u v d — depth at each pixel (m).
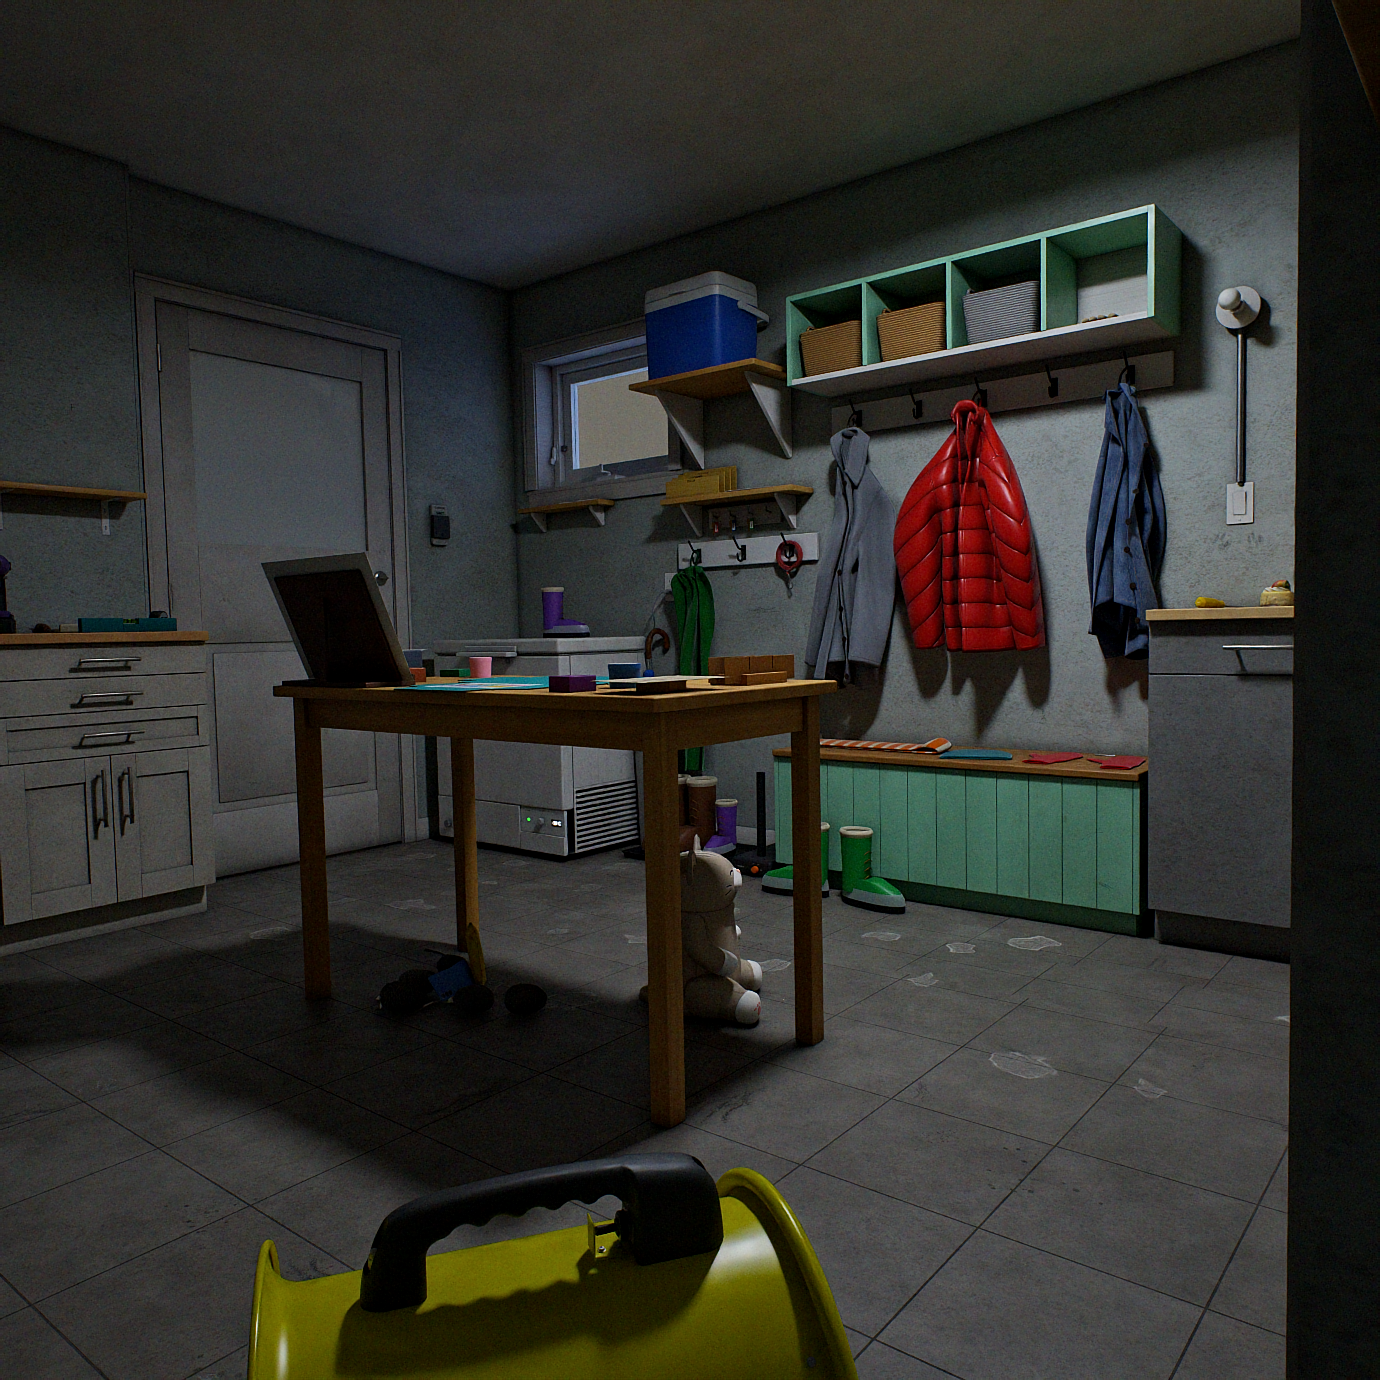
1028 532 3.232
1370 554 0.364
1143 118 3.154
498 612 4.893
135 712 3.190
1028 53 2.948
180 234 3.737
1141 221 2.977
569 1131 1.870
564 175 3.673
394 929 3.181
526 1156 1.784
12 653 2.933
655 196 3.866
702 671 4.228
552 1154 1.789
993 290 3.195
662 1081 1.873
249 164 3.537
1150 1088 1.994
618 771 4.255
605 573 4.622
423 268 4.536
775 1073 2.096
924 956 2.817
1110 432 3.177
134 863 3.196
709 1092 2.016
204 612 3.830
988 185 3.460
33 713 2.976
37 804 2.995
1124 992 2.512
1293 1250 0.468
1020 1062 2.124
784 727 2.144
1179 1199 1.610
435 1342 0.739
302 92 3.078
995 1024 2.328
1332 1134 0.382
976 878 3.206
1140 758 3.134
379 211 3.951
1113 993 2.507
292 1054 2.242
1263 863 2.680
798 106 3.221
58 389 3.374
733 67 2.989
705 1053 2.202
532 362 4.818
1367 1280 0.377
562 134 3.370
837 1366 0.751
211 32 2.764
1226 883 2.736
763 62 2.966
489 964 2.825
